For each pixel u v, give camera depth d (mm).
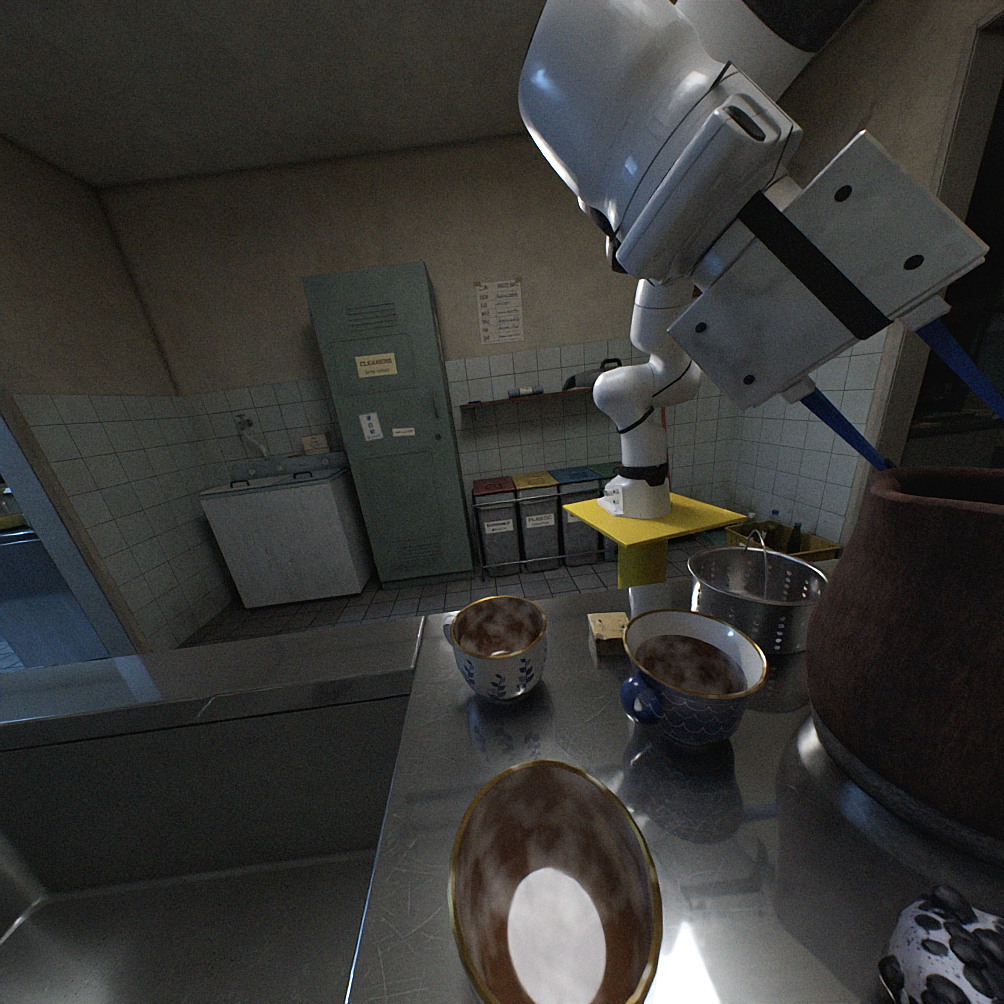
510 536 2076
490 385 2179
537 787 179
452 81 1446
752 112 168
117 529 1659
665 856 182
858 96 1424
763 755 222
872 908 156
